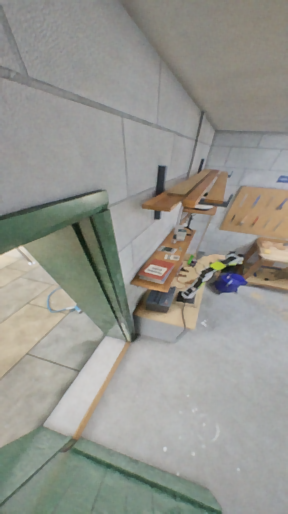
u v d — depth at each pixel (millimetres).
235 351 1762
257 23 267
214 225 2428
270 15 250
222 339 1869
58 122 227
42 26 175
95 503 676
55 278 737
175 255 1096
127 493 785
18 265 2816
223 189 801
